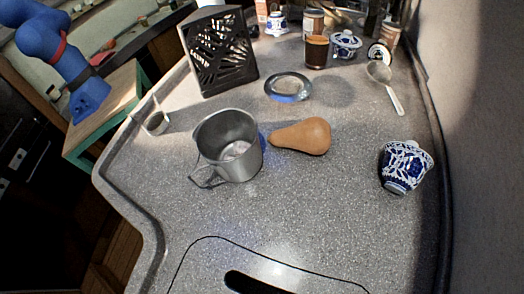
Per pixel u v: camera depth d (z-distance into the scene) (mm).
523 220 67
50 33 221
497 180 120
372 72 428
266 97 427
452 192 224
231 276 365
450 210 207
